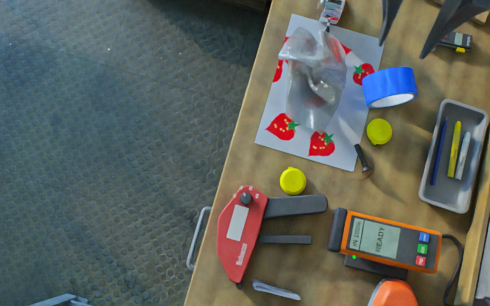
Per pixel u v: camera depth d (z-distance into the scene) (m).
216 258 0.913
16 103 1.889
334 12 0.951
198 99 1.918
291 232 0.926
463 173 0.955
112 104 1.902
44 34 1.944
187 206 1.842
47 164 1.851
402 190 0.949
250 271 0.911
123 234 1.815
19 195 1.827
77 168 1.853
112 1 1.979
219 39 1.967
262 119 0.963
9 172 1.841
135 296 1.777
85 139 1.874
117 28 1.959
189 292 0.900
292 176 0.932
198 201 1.847
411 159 0.960
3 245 1.792
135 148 1.874
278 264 0.915
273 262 0.915
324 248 0.923
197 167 1.870
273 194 0.938
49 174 1.845
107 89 1.912
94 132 1.880
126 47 1.946
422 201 0.946
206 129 1.898
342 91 0.979
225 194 0.935
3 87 1.899
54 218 1.816
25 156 1.854
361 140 0.964
